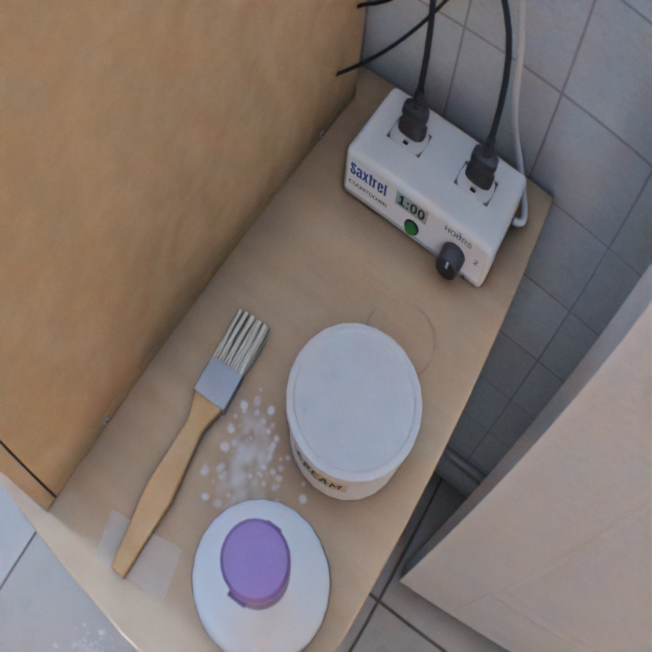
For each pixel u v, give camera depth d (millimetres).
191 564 382
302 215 510
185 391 436
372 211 516
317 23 431
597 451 406
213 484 407
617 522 463
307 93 476
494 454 942
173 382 438
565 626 707
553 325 662
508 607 771
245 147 427
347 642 958
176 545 387
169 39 290
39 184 252
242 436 424
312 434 374
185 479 407
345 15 466
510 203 469
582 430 402
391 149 485
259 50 378
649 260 504
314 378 391
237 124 400
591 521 478
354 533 398
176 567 380
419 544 1040
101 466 406
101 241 320
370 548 394
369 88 585
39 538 990
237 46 352
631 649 635
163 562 381
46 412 338
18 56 204
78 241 300
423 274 492
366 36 579
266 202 506
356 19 489
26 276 271
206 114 359
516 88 465
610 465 407
